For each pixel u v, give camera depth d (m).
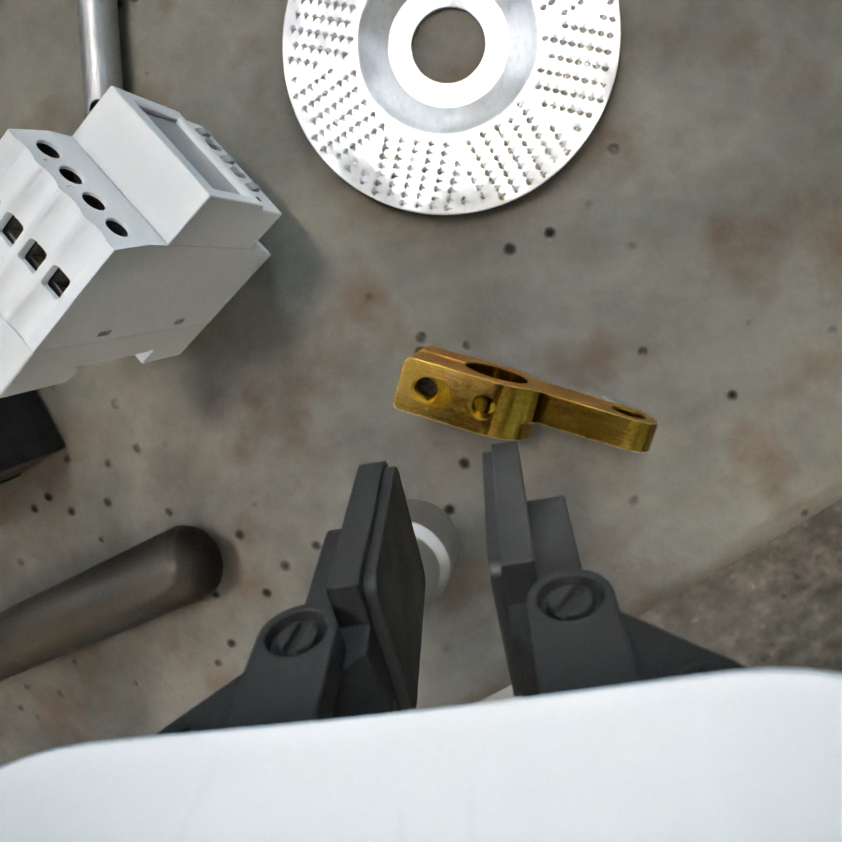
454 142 0.195
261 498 0.235
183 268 0.172
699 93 0.188
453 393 0.186
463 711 0.060
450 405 0.186
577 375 0.211
